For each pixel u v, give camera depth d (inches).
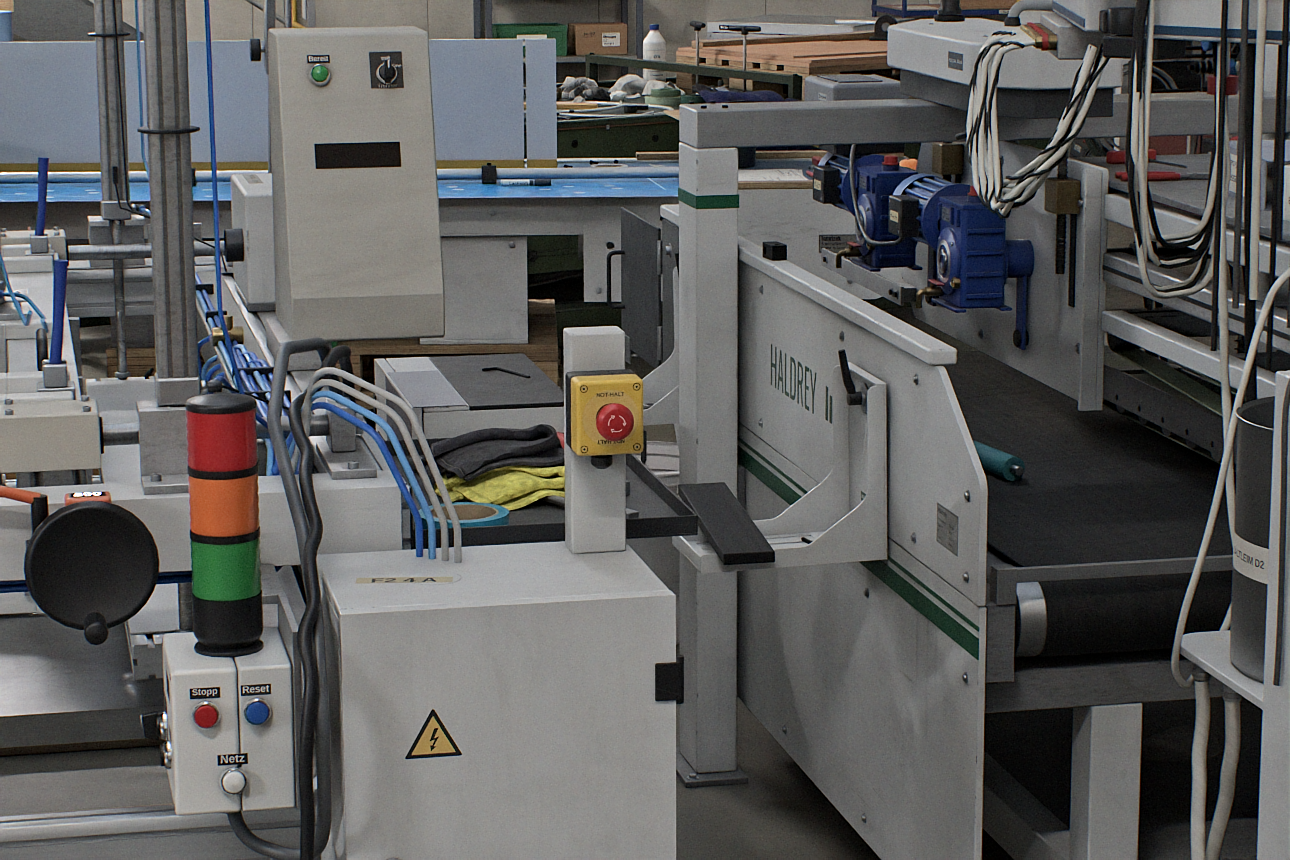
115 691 139.93
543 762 116.99
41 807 213.50
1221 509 184.05
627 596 116.64
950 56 207.27
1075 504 185.60
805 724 202.19
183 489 123.84
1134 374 211.74
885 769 183.69
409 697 115.29
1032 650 167.23
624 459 123.21
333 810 120.28
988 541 175.89
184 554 123.74
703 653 217.21
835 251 306.92
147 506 123.01
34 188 308.48
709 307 212.21
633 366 392.10
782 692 207.97
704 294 211.94
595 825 117.98
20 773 221.33
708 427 213.93
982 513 163.17
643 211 305.32
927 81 215.93
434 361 226.59
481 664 115.66
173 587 137.15
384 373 221.79
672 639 117.16
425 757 115.89
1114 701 169.70
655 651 117.10
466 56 322.63
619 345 122.20
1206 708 152.94
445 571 120.74
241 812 117.60
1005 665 165.66
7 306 154.84
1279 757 133.86
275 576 122.44
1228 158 157.80
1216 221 150.81
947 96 211.52
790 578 204.36
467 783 116.48
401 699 115.24
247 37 653.46
